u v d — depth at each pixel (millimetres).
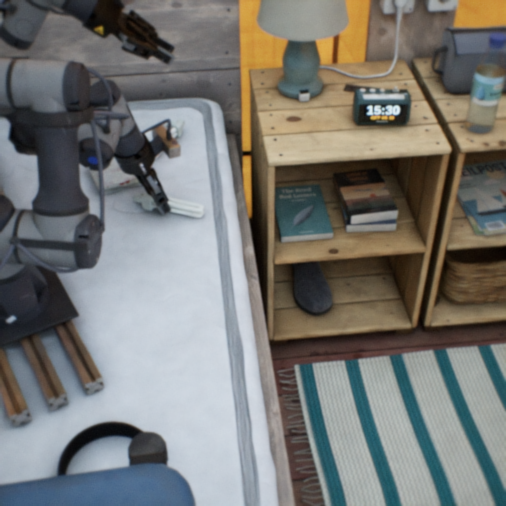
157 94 1948
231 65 1917
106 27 1376
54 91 1112
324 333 2013
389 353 2015
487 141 1678
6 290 1269
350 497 1698
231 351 1303
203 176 1685
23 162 1726
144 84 1926
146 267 1468
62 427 1195
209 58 1898
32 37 1390
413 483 1722
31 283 1298
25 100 1126
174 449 1160
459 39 1764
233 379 1257
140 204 1608
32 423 1202
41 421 1205
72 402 1231
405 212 1950
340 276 2172
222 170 1702
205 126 1835
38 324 1306
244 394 1236
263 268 1981
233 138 2024
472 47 1754
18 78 1114
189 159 1730
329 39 2008
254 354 1316
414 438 1810
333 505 1684
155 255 1494
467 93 1827
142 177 1490
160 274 1451
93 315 1372
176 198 1623
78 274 1454
